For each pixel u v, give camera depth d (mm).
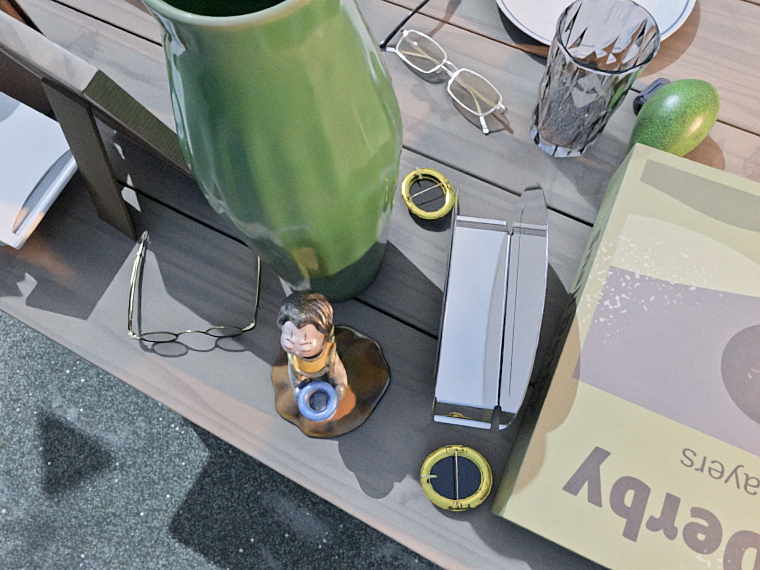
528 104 507
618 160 483
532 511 333
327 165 247
